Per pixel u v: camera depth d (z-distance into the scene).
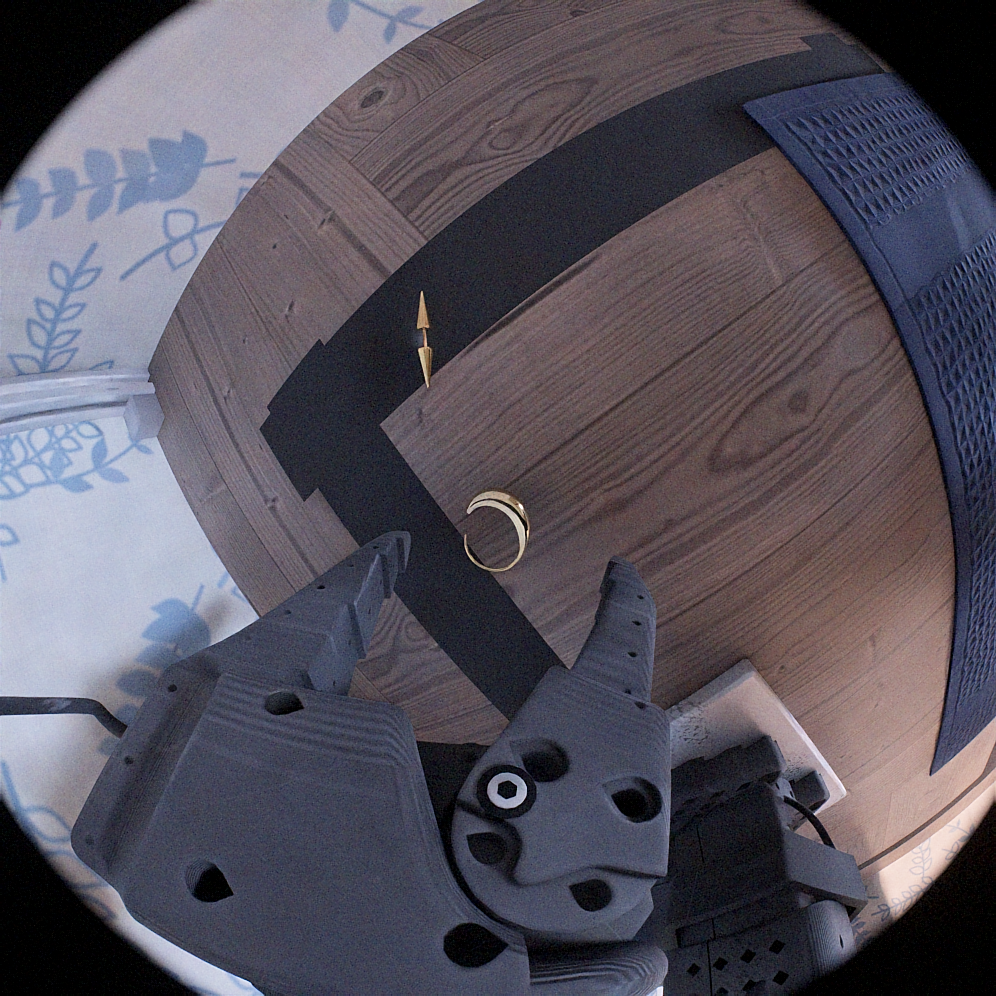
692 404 0.093
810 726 0.104
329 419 0.119
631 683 0.053
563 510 0.108
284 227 0.105
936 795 0.086
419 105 0.083
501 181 0.087
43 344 0.069
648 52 0.060
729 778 0.091
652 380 0.094
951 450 0.066
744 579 0.100
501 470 0.110
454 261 0.097
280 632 0.054
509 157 0.085
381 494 0.121
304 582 0.140
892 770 0.096
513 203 0.089
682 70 0.060
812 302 0.075
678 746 0.108
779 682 0.104
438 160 0.089
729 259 0.079
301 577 0.140
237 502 0.140
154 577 0.117
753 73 0.051
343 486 0.124
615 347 0.094
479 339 0.102
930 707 0.084
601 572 0.110
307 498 0.129
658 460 0.098
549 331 0.097
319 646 0.053
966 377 0.057
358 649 0.071
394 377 0.110
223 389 0.128
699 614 0.106
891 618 0.087
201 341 0.126
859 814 0.107
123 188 0.055
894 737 0.093
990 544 0.062
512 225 0.091
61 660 0.061
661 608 0.108
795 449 0.087
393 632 0.135
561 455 0.105
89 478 0.103
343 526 0.128
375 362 0.110
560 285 0.093
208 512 0.148
